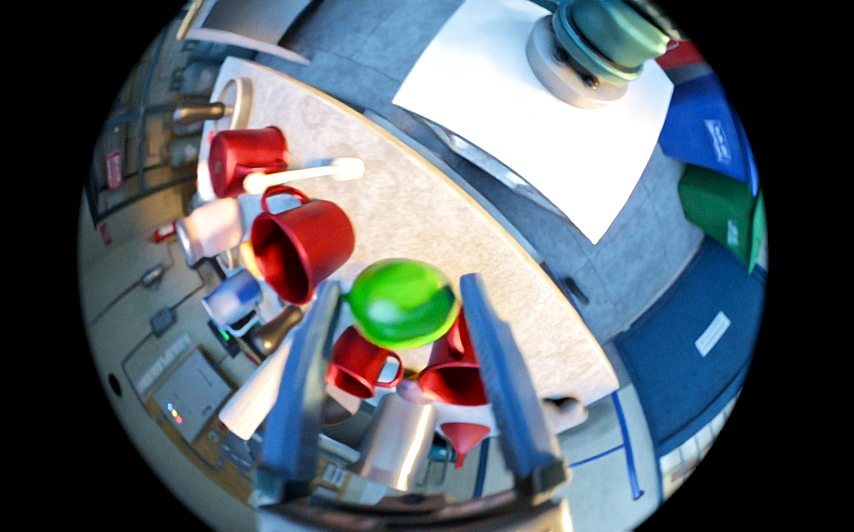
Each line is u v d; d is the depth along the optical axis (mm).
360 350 217
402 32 563
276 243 169
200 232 164
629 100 112
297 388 50
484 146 223
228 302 237
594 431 599
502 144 215
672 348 425
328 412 259
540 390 245
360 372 195
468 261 180
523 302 184
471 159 703
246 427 141
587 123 163
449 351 144
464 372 199
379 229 189
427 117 222
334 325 89
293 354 61
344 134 154
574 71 109
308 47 639
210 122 177
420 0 424
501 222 743
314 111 148
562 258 895
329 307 86
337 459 962
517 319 194
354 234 192
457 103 205
